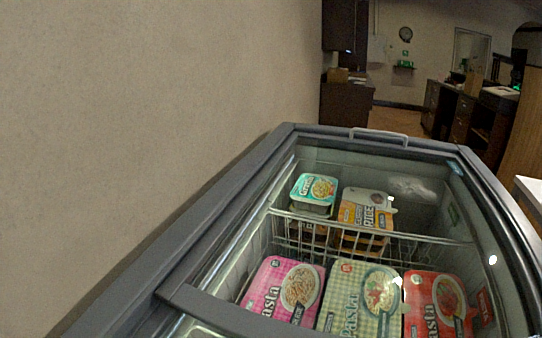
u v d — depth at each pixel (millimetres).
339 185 758
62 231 208
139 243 338
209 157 511
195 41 393
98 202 261
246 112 651
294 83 1079
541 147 849
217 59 473
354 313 334
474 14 3068
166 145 378
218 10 434
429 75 4122
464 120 1900
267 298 415
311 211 595
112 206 284
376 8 3896
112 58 245
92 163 247
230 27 492
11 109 136
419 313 309
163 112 358
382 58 4281
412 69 4224
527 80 963
